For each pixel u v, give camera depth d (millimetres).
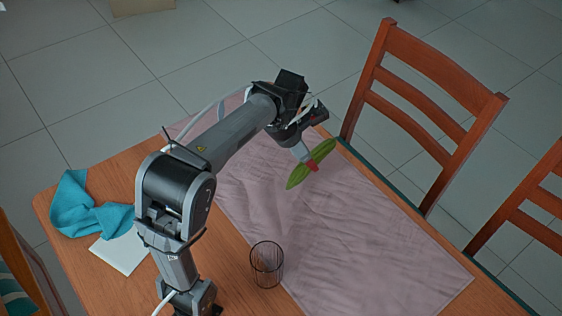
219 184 1042
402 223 996
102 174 1048
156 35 2591
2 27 2579
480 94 1086
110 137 2091
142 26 2640
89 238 943
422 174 2029
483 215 1903
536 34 2753
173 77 2370
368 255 943
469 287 909
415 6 2894
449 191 1975
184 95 2288
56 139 2070
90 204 989
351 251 948
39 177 1932
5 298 1091
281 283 896
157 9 2729
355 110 1443
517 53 2624
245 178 1056
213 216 989
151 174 529
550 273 1746
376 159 2073
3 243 1268
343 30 2697
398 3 2866
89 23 2637
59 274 1662
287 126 810
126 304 859
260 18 2739
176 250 554
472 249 1267
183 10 2759
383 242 964
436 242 969
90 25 2625
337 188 1049
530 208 1936
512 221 1147
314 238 963
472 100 1116
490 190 1988
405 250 954
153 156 540
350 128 1505
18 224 1786
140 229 565
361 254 944
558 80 2485
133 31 2606
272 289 889
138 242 940
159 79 2356
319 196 1033
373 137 2159
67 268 899
